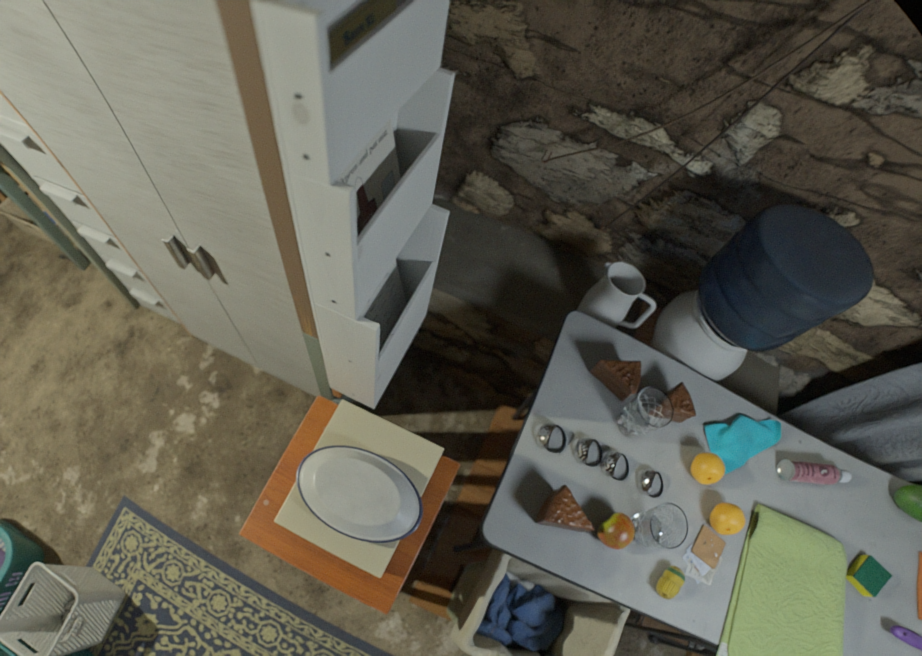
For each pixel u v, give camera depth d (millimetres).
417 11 356
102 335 1833
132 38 482
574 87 836
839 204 771
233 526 1579
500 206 1268
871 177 712
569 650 1035
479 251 1302
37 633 1233
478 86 951
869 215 759
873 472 912
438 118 547
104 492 1599
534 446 919
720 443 921
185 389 1752
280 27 259
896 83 602
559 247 1317
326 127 335
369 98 372
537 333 1258
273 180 429
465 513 1597
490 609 1146
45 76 628
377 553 648
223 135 595
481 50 862
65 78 610
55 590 1328
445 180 1292
